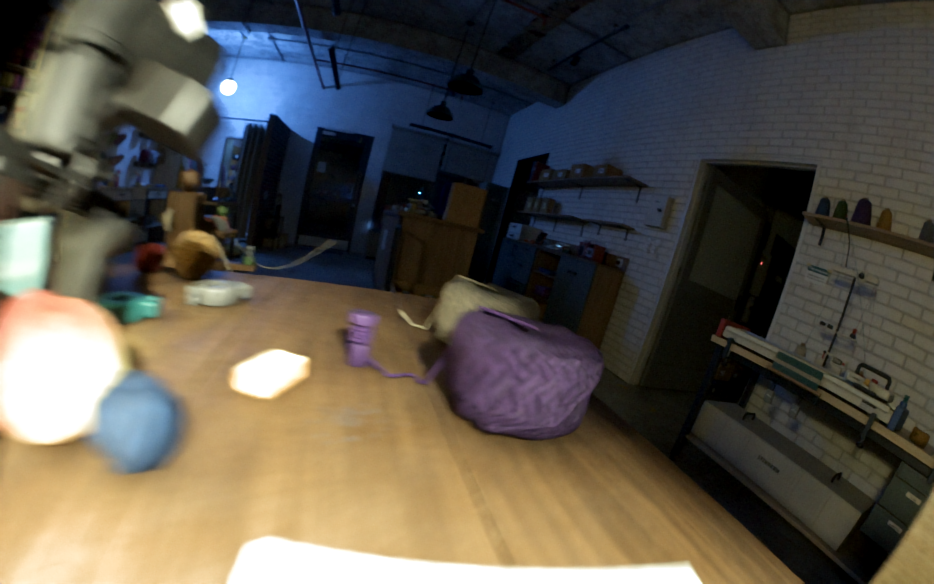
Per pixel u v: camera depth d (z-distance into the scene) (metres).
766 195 3.475
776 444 1.573
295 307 0.397
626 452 0.287
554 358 0.231
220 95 4.153
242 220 4.437
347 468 0.181
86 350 0.099
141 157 2.921
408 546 0.148
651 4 2.118
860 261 1.467
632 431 0.329
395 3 2.783
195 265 0.375
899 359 1.280
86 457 0.106
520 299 0.388
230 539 0.115
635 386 3.194
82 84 0.064
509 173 6.105
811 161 1.669
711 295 3.119
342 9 2.870
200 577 0.095
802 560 1.338
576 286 3.428
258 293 0.410
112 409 0.100
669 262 2.833
